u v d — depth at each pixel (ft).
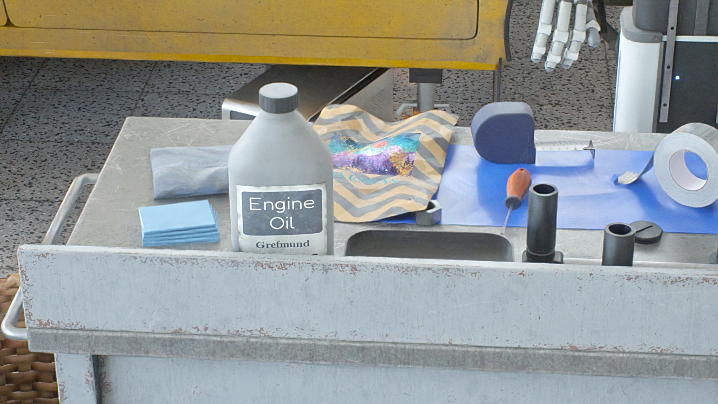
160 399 5.623
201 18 10.999
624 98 7.905
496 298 5.193
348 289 5.220
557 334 5.238
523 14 15.376
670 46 7.701
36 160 12.728
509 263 5.167
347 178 6.272
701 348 5.221
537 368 5.305
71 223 11.840
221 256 5.210
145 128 6.717
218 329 5.331
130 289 5.285
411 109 13.534
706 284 5.109
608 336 5.227
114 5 10.983
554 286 5.155
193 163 6.367
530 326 5.232
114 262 5.241
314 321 5.287
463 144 6.580
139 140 6.619
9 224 11.829
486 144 6.371
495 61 11.032
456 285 5.182
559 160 6.447
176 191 6.161
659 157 6.109
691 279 5.105
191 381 5.577
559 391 5.479
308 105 11.150
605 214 6.058
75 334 5.384
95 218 6.045
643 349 5.240
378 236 5.836
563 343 5.253
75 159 12.742
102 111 13.513
